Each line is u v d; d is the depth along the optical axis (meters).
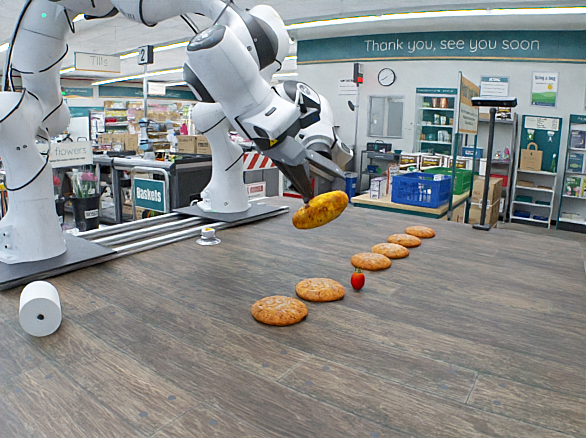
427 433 0.436
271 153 0.723
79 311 0.700
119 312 0.709
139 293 0.797
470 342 0.641
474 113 2.853
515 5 4.457
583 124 5.280
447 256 1.100
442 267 1.009
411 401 0.495
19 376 0.493
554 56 5.298
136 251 1.051
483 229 1.411
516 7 4.424
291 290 0.847
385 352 0.614
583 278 0.936
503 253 1.138
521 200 5.712
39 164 0.853
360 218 1.535
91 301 0.746
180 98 18.555
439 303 0.795
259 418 0.460
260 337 0.652
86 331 0.632
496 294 0.840
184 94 18.710
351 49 7.015
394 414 0.471
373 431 0.442
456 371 0.560
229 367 0.563
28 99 0.807
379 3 5.819
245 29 0.665
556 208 5.730
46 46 0.772
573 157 5.332
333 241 1.217
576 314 0.735
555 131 5.515
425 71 6.418
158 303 0.757
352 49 7.005
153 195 2.341
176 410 0.464
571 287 0.877
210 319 0.705
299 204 1.771
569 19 5.084
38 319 0.596
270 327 0.686
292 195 6.687
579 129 5.296
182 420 0.447
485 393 0.506
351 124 7.332
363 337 0.660
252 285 0.866
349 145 7.058
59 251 0.924
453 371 0.560
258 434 0.433
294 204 1.768
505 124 5.914
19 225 0.849
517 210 5.991
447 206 2.545
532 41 5.417
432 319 0.726
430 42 6.252
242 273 0.934
